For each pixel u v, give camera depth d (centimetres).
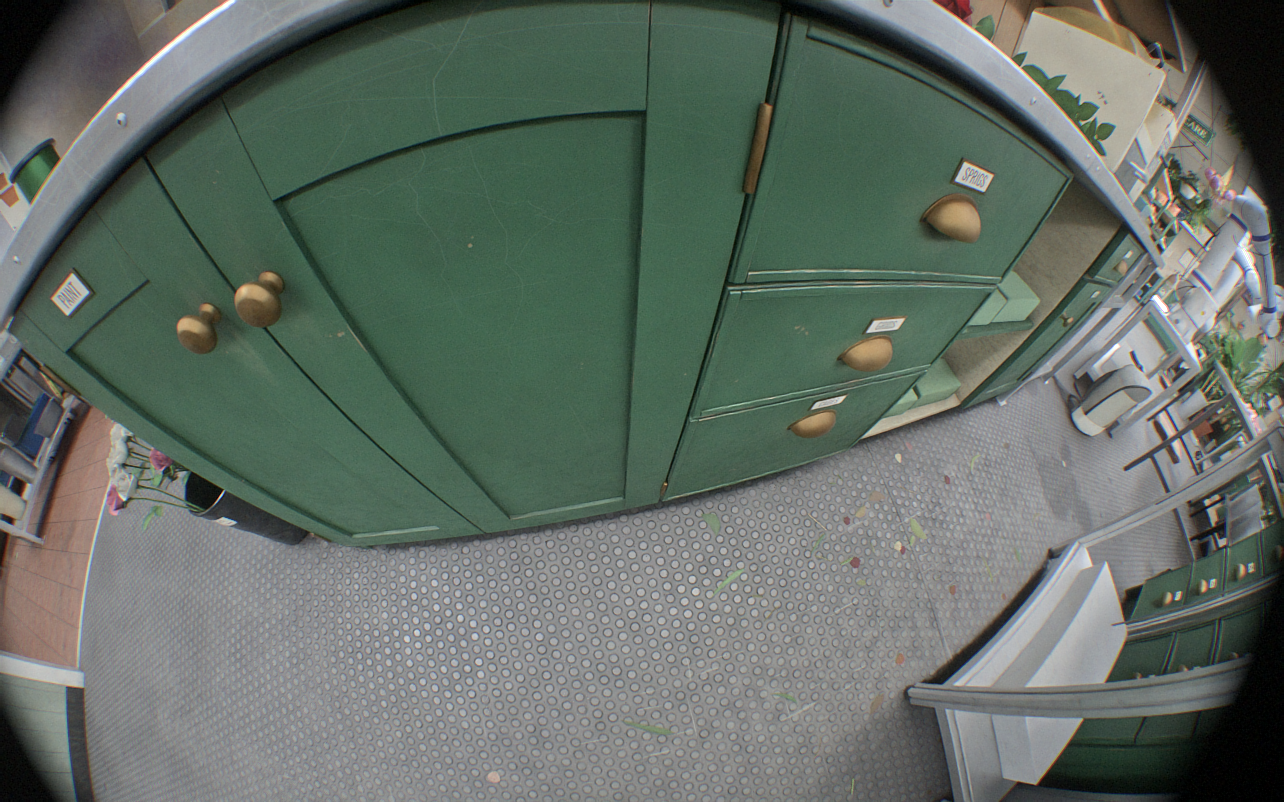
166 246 10.4
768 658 62.6
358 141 12.3
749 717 55.6
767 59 12.6
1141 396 54.1
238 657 51.8
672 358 33.6
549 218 20.3
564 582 73.0
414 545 75.9
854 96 14.1
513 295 24.7
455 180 16.6
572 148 16.7
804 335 34.6
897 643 60.2
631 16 10.5
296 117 9.8
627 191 19.7
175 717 33.3
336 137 11.6
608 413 40.9
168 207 8.9
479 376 31.1
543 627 67.5
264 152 10.3
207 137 7.8
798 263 26.0
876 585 68.9
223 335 17.5
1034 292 51.4
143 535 63.0
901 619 63.3
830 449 72.3
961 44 8.1
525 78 12.4
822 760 47.6
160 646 44.2
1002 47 32.3
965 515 75.8
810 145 17.2
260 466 33.7
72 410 87.5
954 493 79.9
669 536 78.6
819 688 57.4
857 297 30.7
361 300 21.1
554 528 79.6
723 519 80.5
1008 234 24.3
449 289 22.8
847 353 38.8
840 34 10.6
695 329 30.7
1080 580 42.8
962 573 66.8
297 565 69.6
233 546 69.1
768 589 71.1
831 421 52.9
